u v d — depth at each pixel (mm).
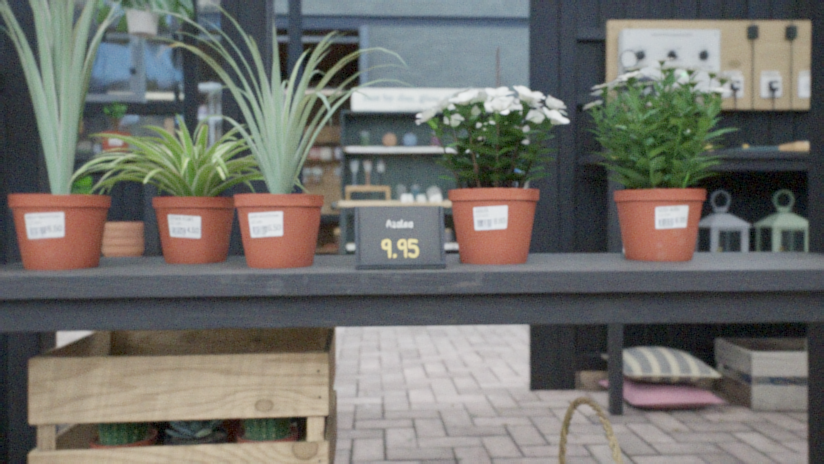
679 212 994
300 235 903
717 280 854
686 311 873
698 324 2943
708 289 853
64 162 915
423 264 873
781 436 2301
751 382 2606
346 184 6089
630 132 1047
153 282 814
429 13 8933
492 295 858
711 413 2566
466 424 2429
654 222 1002
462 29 8812
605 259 1055
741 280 855
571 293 864
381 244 878
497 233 944
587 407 2641
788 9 2938
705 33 2805
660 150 978
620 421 2459
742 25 2875
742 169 2551
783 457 2101
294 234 897
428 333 4365
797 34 2866
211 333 1235
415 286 832
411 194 6124
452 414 2549
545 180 2863
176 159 988
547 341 2876
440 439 2265
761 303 878
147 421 1032
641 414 2551
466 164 964
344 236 5668
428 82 8800
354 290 828
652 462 2056
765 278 857
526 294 861
